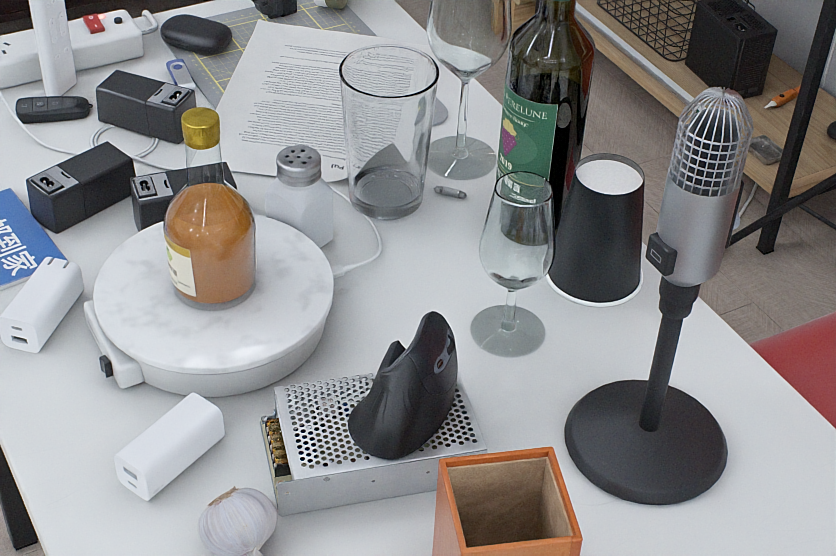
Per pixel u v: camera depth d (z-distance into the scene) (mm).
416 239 1237
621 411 1052
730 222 893
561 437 1056
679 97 2544
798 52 2669
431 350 988
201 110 1007
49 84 1377
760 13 2735
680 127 868
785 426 1074
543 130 1148
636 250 1161
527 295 1183
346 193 1286
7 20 2744
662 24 2758
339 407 1047
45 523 974
